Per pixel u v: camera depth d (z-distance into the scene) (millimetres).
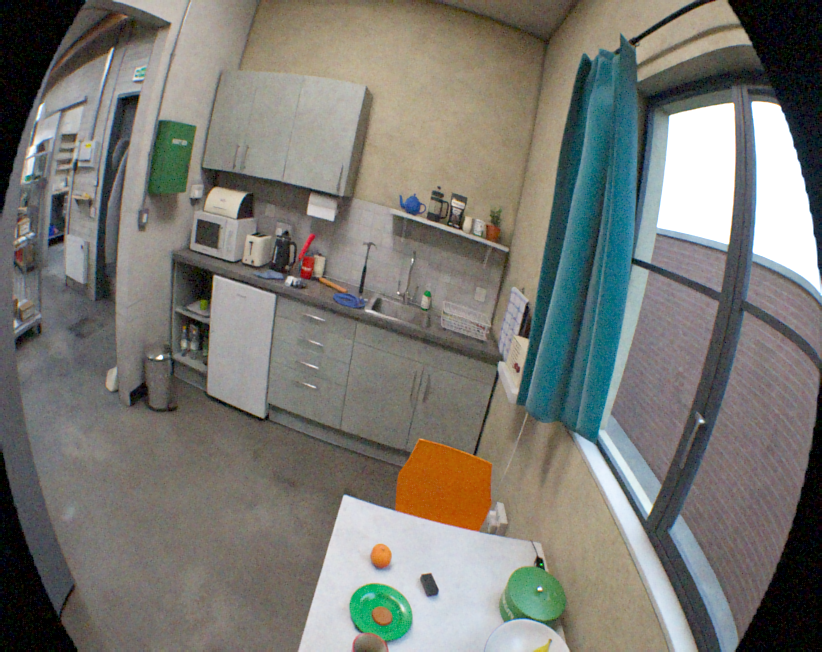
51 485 1193
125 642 861
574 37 1840
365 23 2625
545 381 1271
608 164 1094
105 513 1387
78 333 2645
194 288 2956
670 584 615
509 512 1747
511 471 1876
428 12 2572
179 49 1840
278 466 2415
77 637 570
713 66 590
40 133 2837
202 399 2734
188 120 2283
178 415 2439
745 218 567
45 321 2438
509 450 1992
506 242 2949
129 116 3026
